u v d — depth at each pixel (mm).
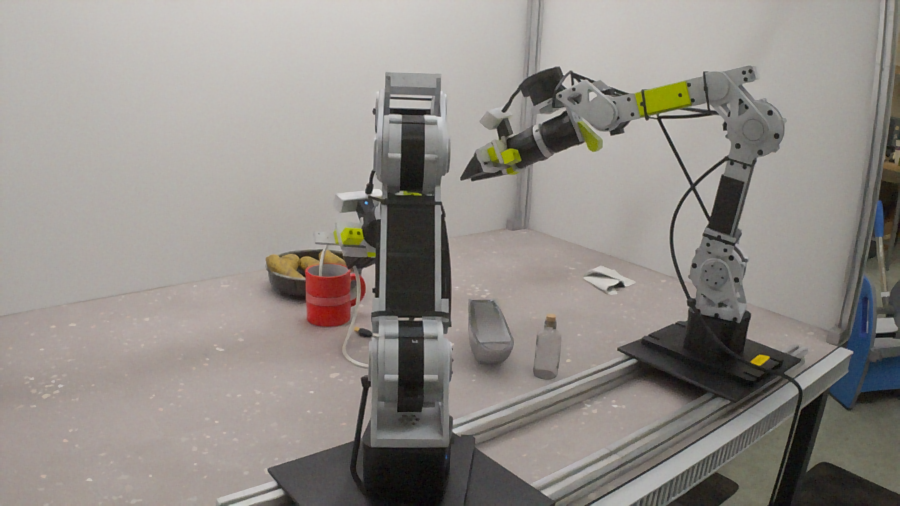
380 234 736
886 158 4629
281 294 1378
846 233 1248
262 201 1472
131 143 1260
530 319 1318
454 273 1557
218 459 820
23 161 1133
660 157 1580
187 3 1254
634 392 1048
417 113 875
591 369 1053
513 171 1182
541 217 1918
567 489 763
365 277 1502
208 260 1427
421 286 724
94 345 1092
